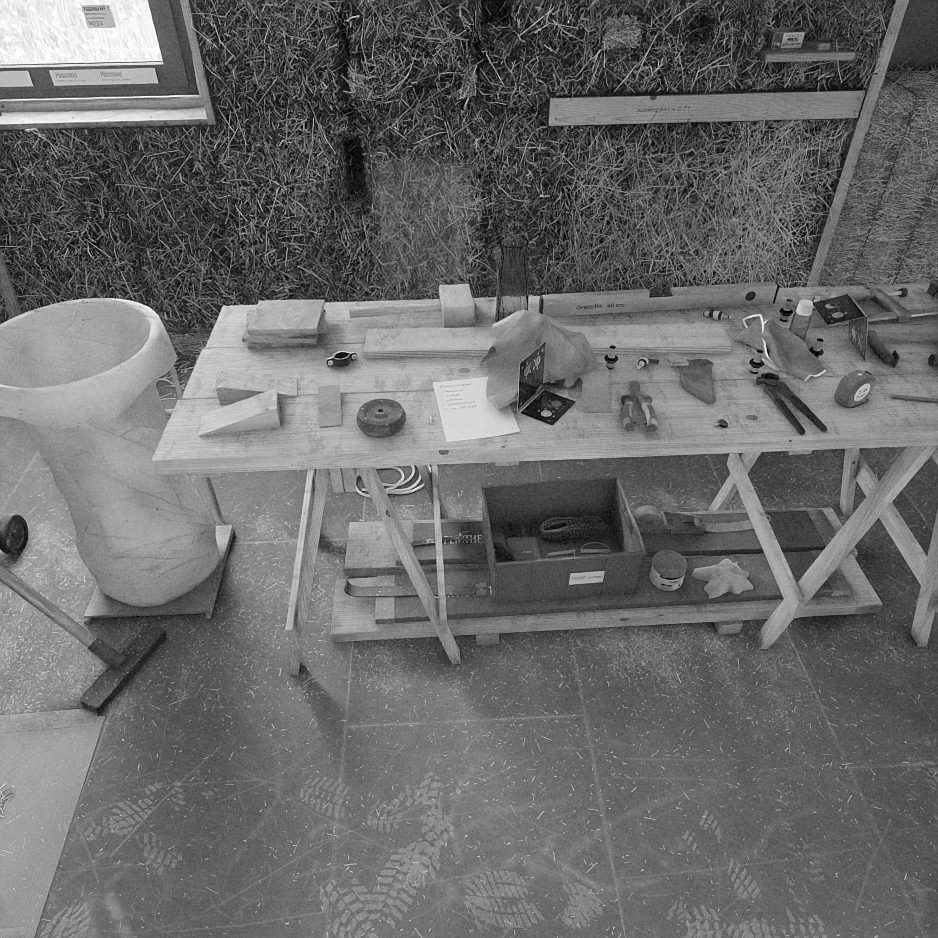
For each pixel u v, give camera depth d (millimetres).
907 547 1996
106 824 1661
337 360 1650
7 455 2656
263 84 2602
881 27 2562
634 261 3081
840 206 2957
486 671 1953
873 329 1759
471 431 1476
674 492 2471
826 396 1555
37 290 3052
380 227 2958
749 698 1884
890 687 1904
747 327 1763
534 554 2076
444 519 2276
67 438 1703
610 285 3141
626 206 2902
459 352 1680
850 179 2888
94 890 1558
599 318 1813
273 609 2116
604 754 1774
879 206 2974
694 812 1668
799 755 1767
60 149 2689
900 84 2762
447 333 1731
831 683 1915
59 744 1806
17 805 1694
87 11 2568
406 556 1683
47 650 2018
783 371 1628
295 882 1565
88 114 2699
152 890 1556
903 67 2965
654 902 1529
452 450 1436
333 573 2217
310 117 2720
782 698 1883
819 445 1472
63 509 2440
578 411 1524
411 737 1813
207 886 1561
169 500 1949
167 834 1643
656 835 1630
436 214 2902
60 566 2249
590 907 1523
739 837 1625
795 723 1830
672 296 1819
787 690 1901
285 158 2771
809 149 2819
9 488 2521
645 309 1834
